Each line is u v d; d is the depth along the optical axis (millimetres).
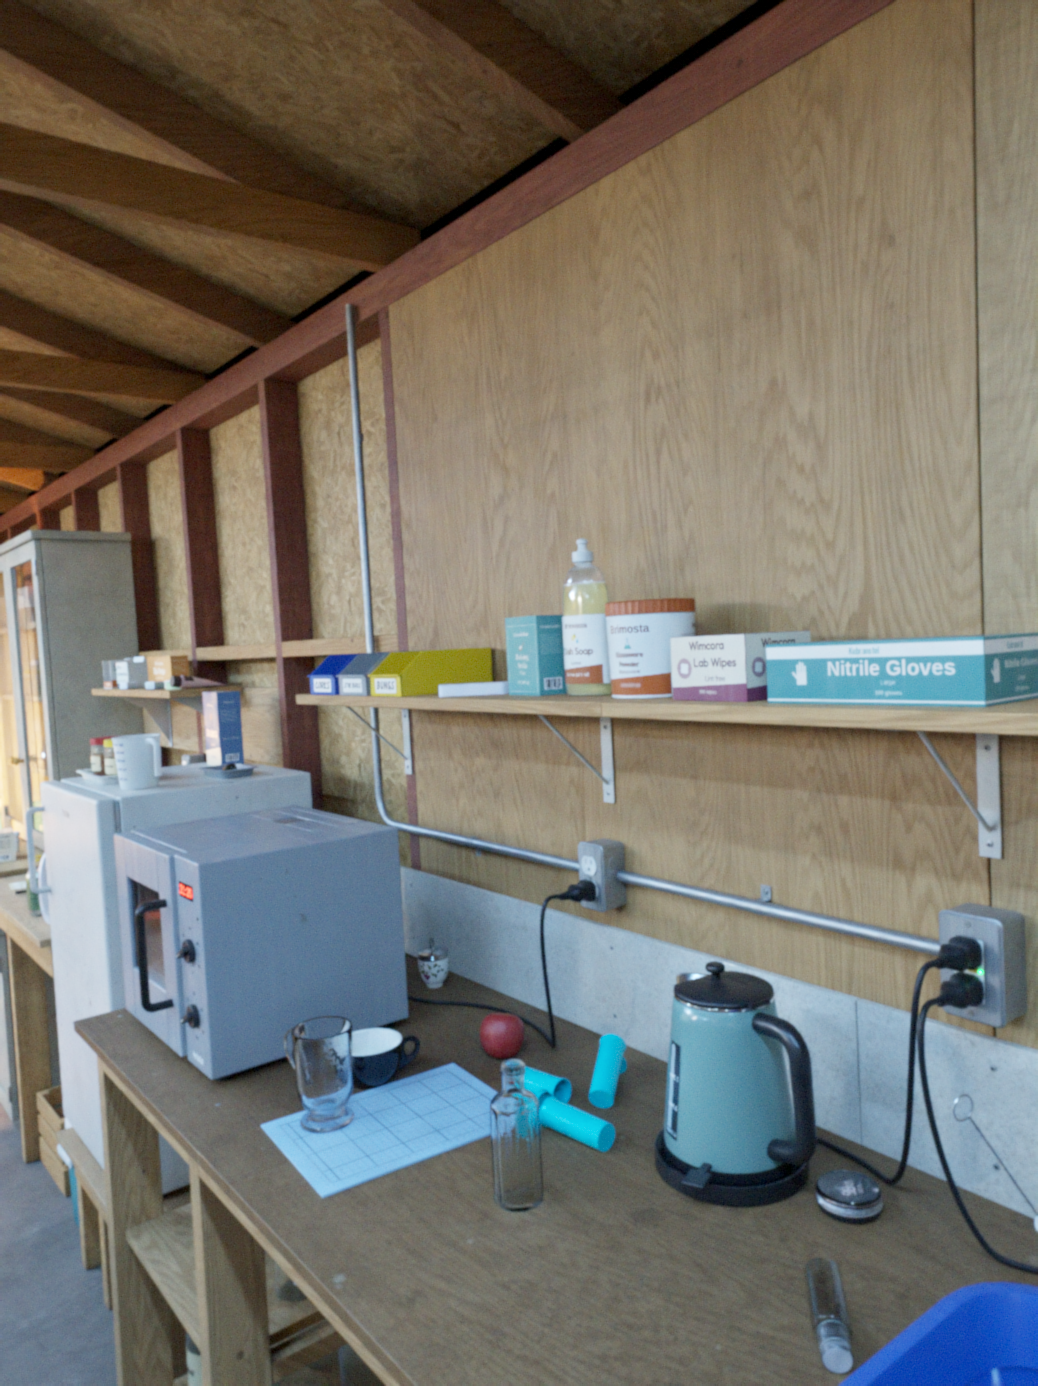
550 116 1523
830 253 1192
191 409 2864
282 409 2499
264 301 2476
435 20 1379
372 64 1609
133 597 3411
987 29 1032
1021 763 1056
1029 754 1049
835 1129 1265
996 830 1079
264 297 2455
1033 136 1004
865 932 1197
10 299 2707
